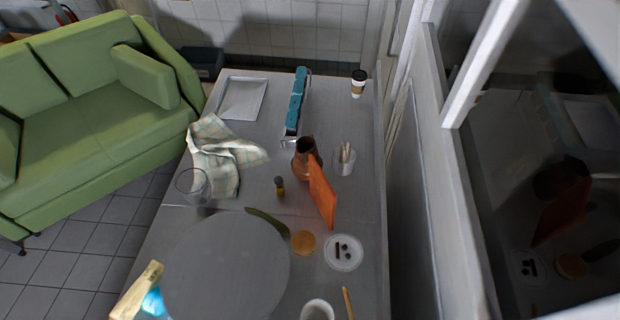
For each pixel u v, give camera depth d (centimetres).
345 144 111.7
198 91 181.0
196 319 66.1
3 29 267.8
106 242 181.0
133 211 193.2
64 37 169.9
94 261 174.4
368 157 108.5
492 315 56.0
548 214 75.8
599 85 111.0
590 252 70.9
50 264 172.8
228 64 282.4
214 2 239.2
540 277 70.7
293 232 91.3
